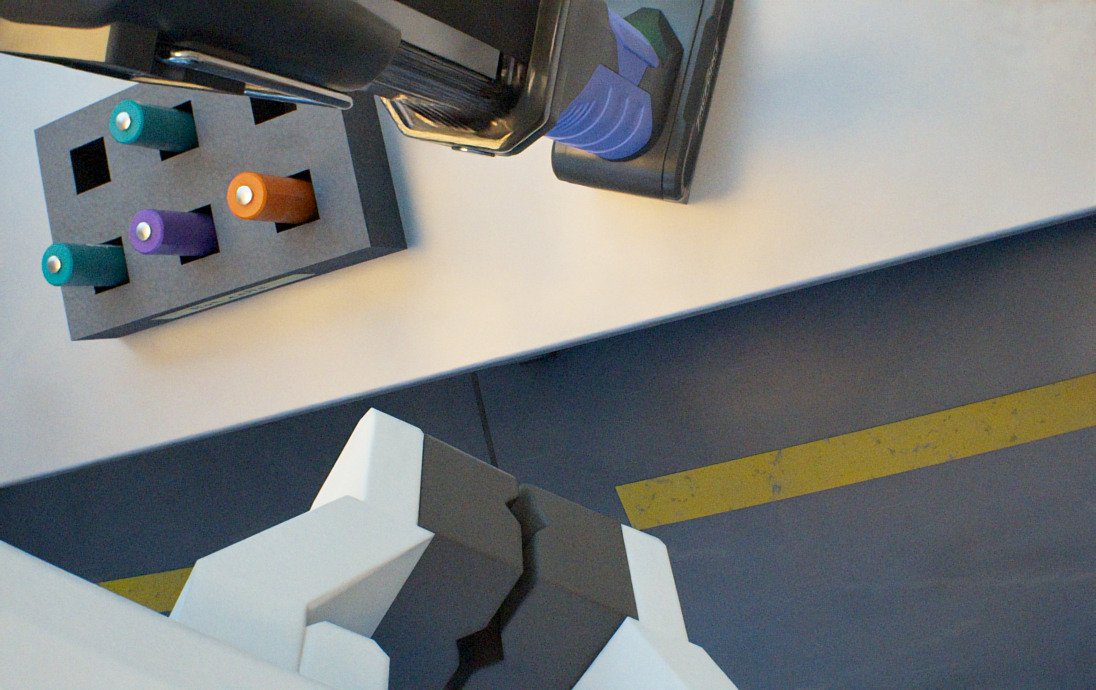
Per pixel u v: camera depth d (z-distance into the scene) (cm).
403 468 10.0
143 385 55.7
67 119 52.7
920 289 119.1
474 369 50.8
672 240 47.5
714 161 46.8
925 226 44.3
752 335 124.7
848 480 122.0
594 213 48.4
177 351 55.0
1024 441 116.1
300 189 47.9
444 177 50.4
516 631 9.9
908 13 44.2
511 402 133.4
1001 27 43.1
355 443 10.6
